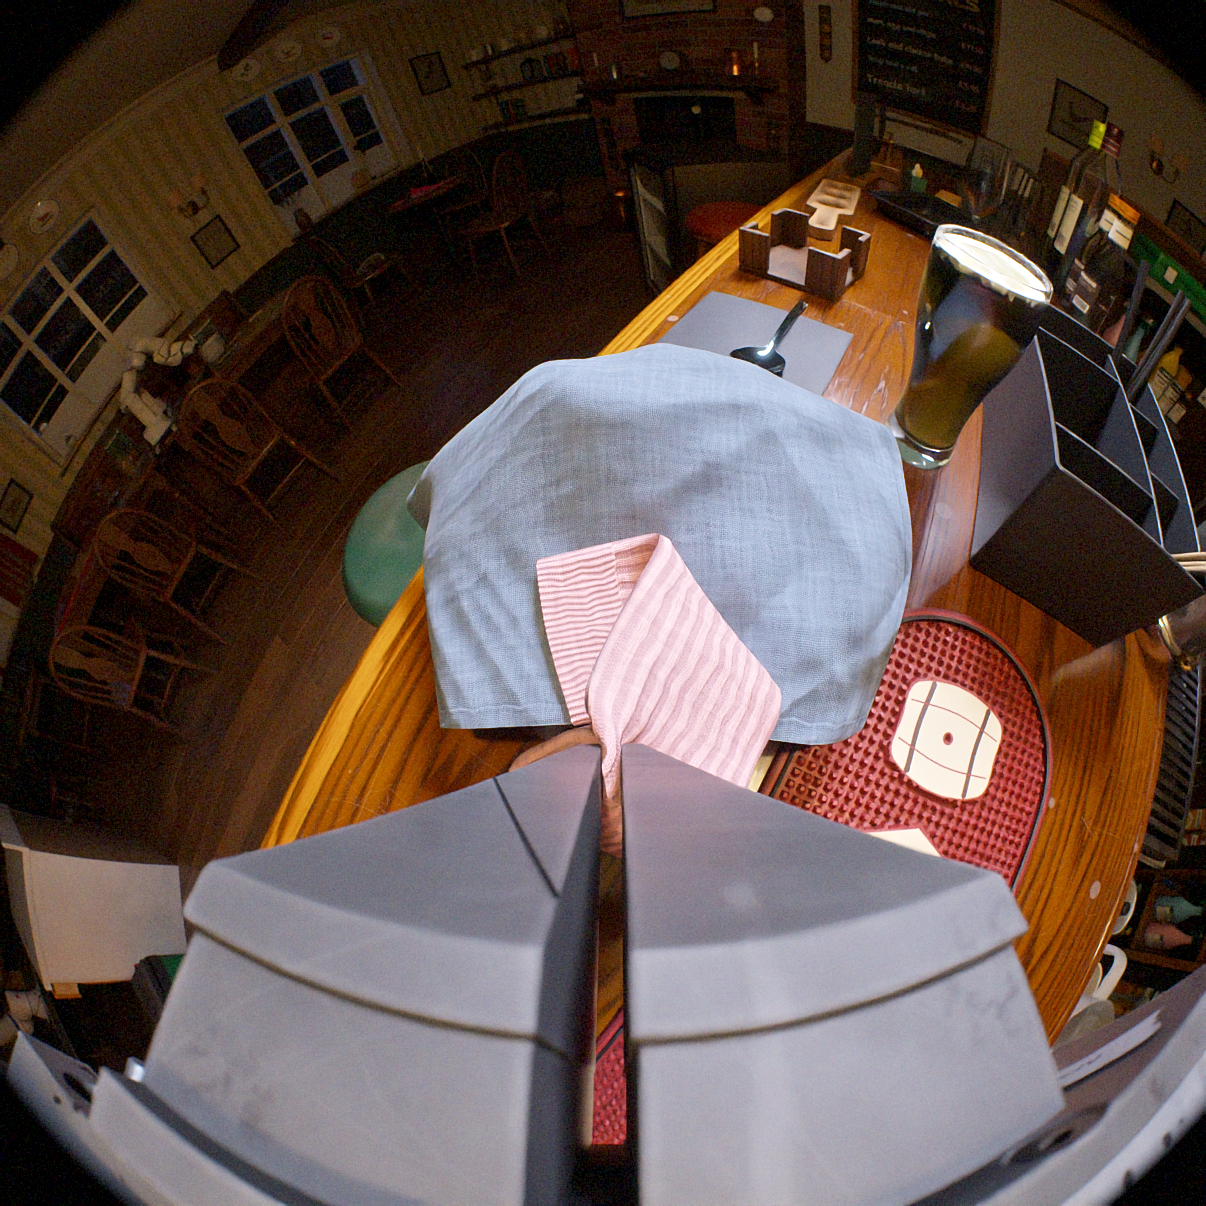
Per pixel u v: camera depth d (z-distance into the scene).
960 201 0.454
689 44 1.128
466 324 2.242
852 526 0.156
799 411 0.170
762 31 0.889
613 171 2.295
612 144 2.060
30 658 1.073
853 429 0.178
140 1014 0.761
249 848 1.221
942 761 0.190
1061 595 0.190
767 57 1.055
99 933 0.576
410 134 2.008
